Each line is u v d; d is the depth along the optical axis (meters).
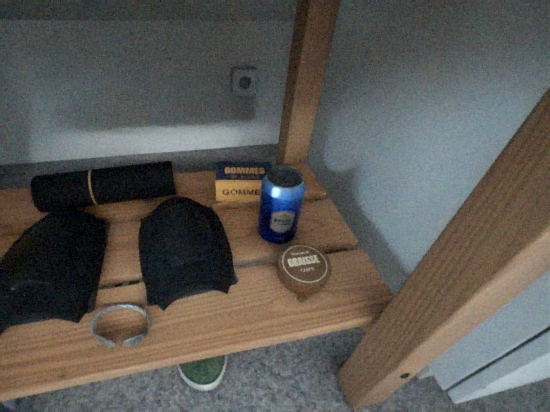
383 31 0.494
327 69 0.691
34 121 0.875
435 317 0.278
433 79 0.408
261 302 0.397
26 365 0.328
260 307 0.391
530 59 0.294
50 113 0.870
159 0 0.713
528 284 0.239
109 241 0.468
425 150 0.436
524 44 0.298
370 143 0.562
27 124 0.877
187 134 1.009
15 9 0.682
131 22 0.762
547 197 0.180
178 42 0.816
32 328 0.359
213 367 0.472
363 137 0.582
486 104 0.341
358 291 0.415
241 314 0.383
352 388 0.458
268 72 0.925
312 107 0.583
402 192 0.492
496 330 0.360
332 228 0.508
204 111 0.966
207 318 0.377
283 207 0.412
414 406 0.479
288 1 0.771
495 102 0.332
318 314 0.387
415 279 0.298
